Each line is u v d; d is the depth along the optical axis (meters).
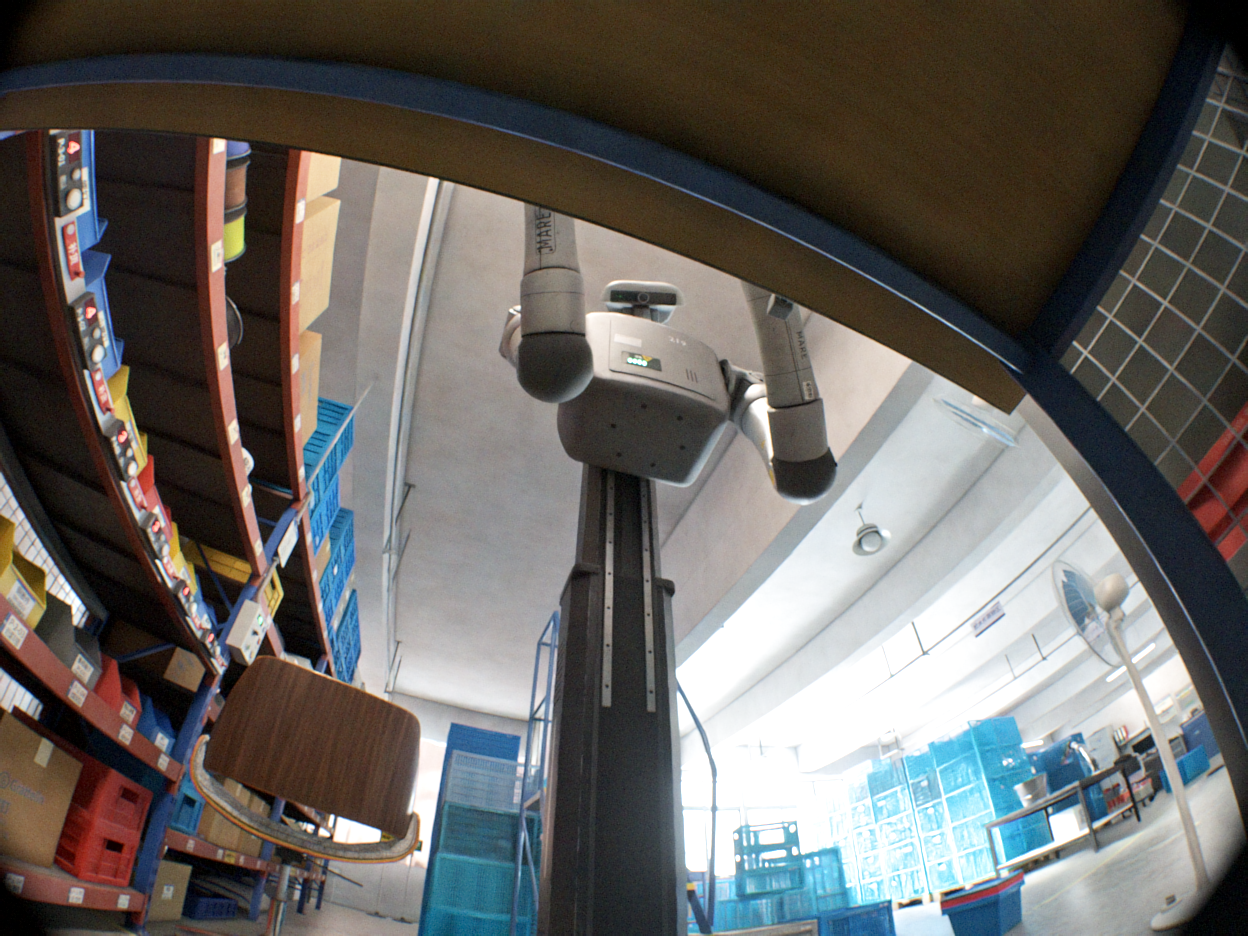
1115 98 0.220
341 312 2.970
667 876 0.449
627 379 0.801
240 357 1.546
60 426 0.699
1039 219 0.306
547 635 5.381
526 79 0.275
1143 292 0.439
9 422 0.689
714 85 0.276
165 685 1.299
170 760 0.974
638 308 1.150
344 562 3.080
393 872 4.827
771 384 0.654
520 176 0.319
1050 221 0.305
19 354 0.576
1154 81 0.195
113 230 0.831
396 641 5.662
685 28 0.252
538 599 4.922
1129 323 0.472
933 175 0.299
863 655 4.788
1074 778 4.371
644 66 0.270
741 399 0.932
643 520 0.854
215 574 1.595
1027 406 0.459
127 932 0.551
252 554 1.540
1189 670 0.210
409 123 0.290
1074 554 4.422
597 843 0.462
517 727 7.028
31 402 0.655
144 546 0.860
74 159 0.370
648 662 0.657
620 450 0.867
